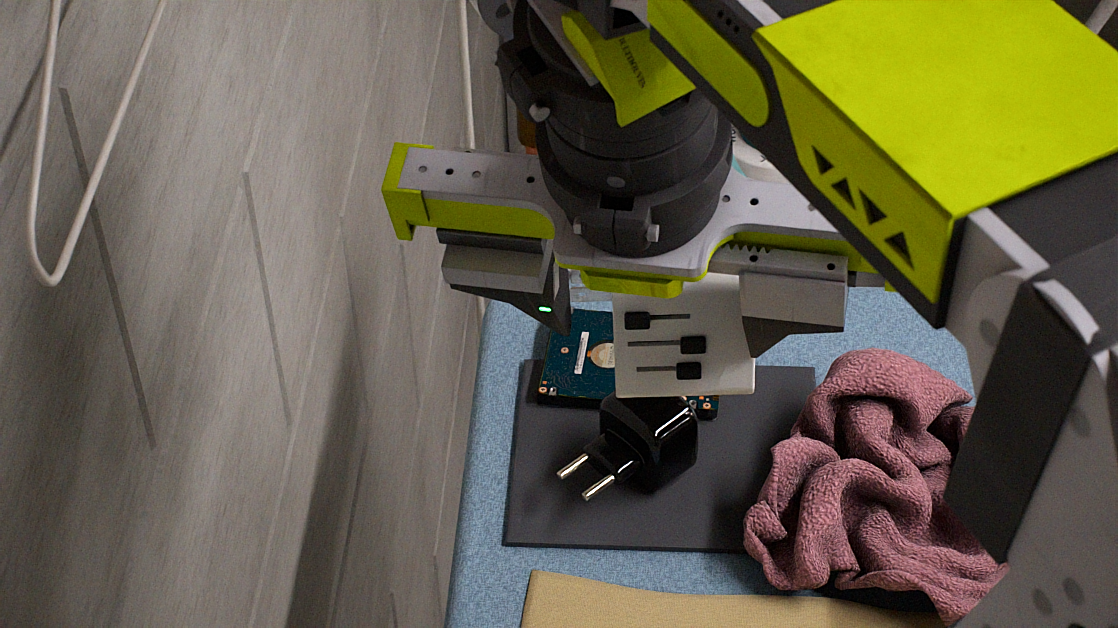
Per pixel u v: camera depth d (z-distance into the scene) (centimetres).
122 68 71.7
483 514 93.8
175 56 79.4
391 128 143.1
